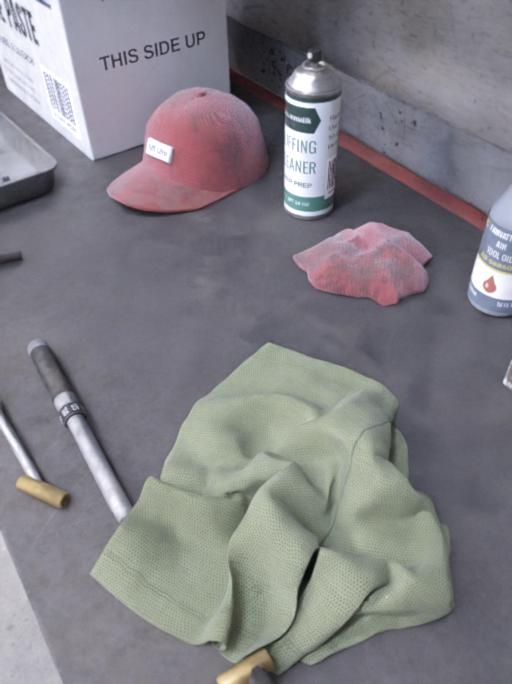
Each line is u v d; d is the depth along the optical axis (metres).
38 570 0.480
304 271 0.744
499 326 0.669
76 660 0.432
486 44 0.807
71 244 0.793
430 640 0.438
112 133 0.942
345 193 0.870
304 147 0.752
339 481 0.505
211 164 0.841
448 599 0.429
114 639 0.442
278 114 1.058
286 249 0.777
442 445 0.558
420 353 0.642
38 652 1.104
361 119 0.959
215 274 0.743
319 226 0.812
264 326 0.675
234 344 0.656
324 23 1.047
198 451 0.552
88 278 0.742
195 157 0.832
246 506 0.502
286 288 0.722
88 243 0.794
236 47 1.170
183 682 0.421
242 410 0.570
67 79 0.885
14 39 0.999
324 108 0.719
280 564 0.445
